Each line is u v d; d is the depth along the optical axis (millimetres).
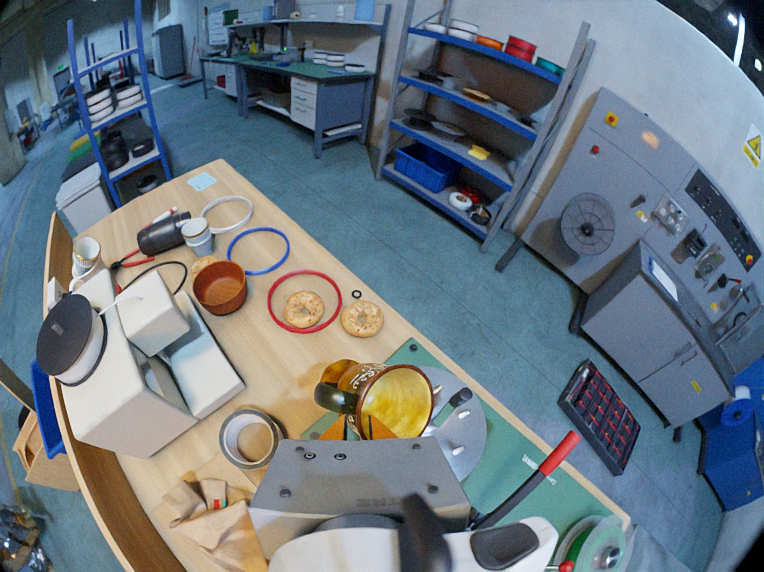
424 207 2338
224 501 334
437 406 450
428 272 1883
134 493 302
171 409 330
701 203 851
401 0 1627
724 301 869
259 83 3169
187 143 2727
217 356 460
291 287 635
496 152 1983
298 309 582
